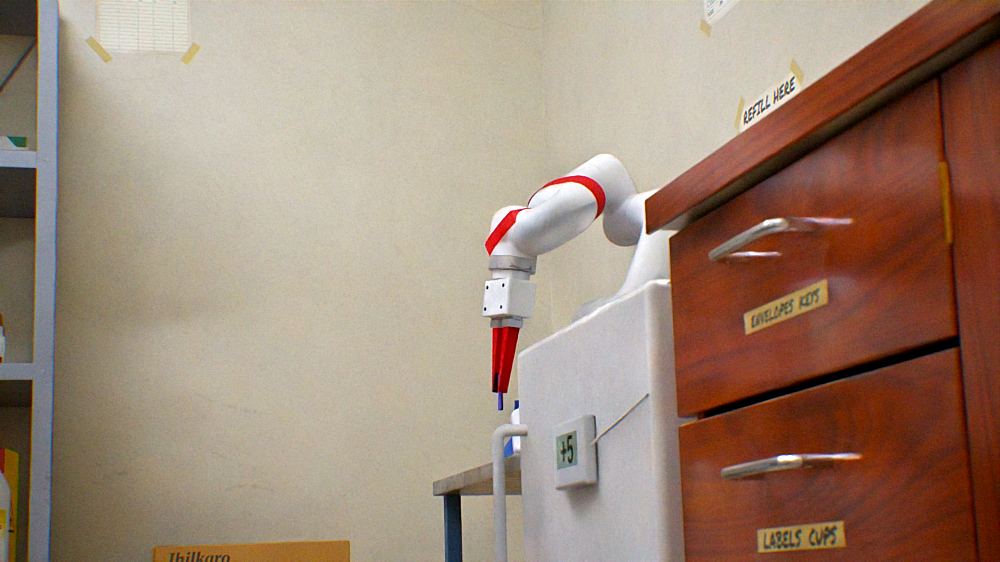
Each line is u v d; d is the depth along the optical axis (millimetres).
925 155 1046
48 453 3081
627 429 1604
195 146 3719
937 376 1028
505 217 2668
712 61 2925
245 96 3769
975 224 988
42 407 3092
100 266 3620
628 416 1601
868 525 1113
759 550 1283
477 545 3720
